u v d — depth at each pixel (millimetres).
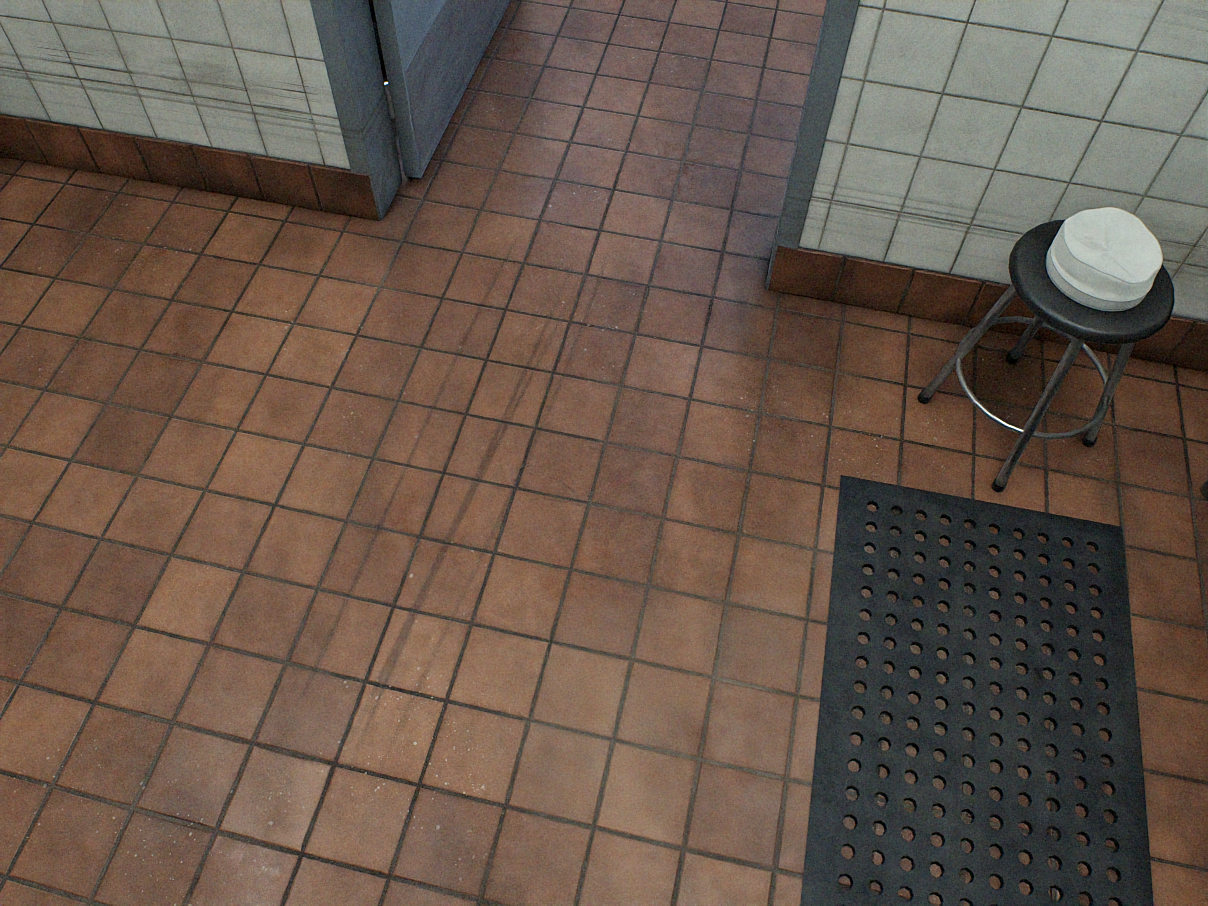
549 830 1676
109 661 1826
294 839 1657
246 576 1931
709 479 2080
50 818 1664
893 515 2027
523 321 2314
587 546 1985
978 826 1682
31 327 2276
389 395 2185
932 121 1910
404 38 2263
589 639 1873
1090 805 1704
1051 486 2088
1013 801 1706
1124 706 1808
